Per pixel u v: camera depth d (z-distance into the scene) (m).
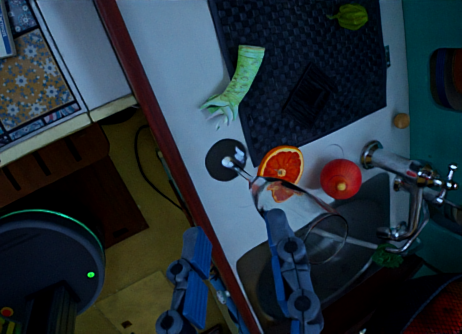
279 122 0.424
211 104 0.361
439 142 0.501
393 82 0.494
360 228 0.712
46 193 1.134
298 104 0.427
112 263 1.366
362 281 0.686
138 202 1.311
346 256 0.722
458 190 0.503
